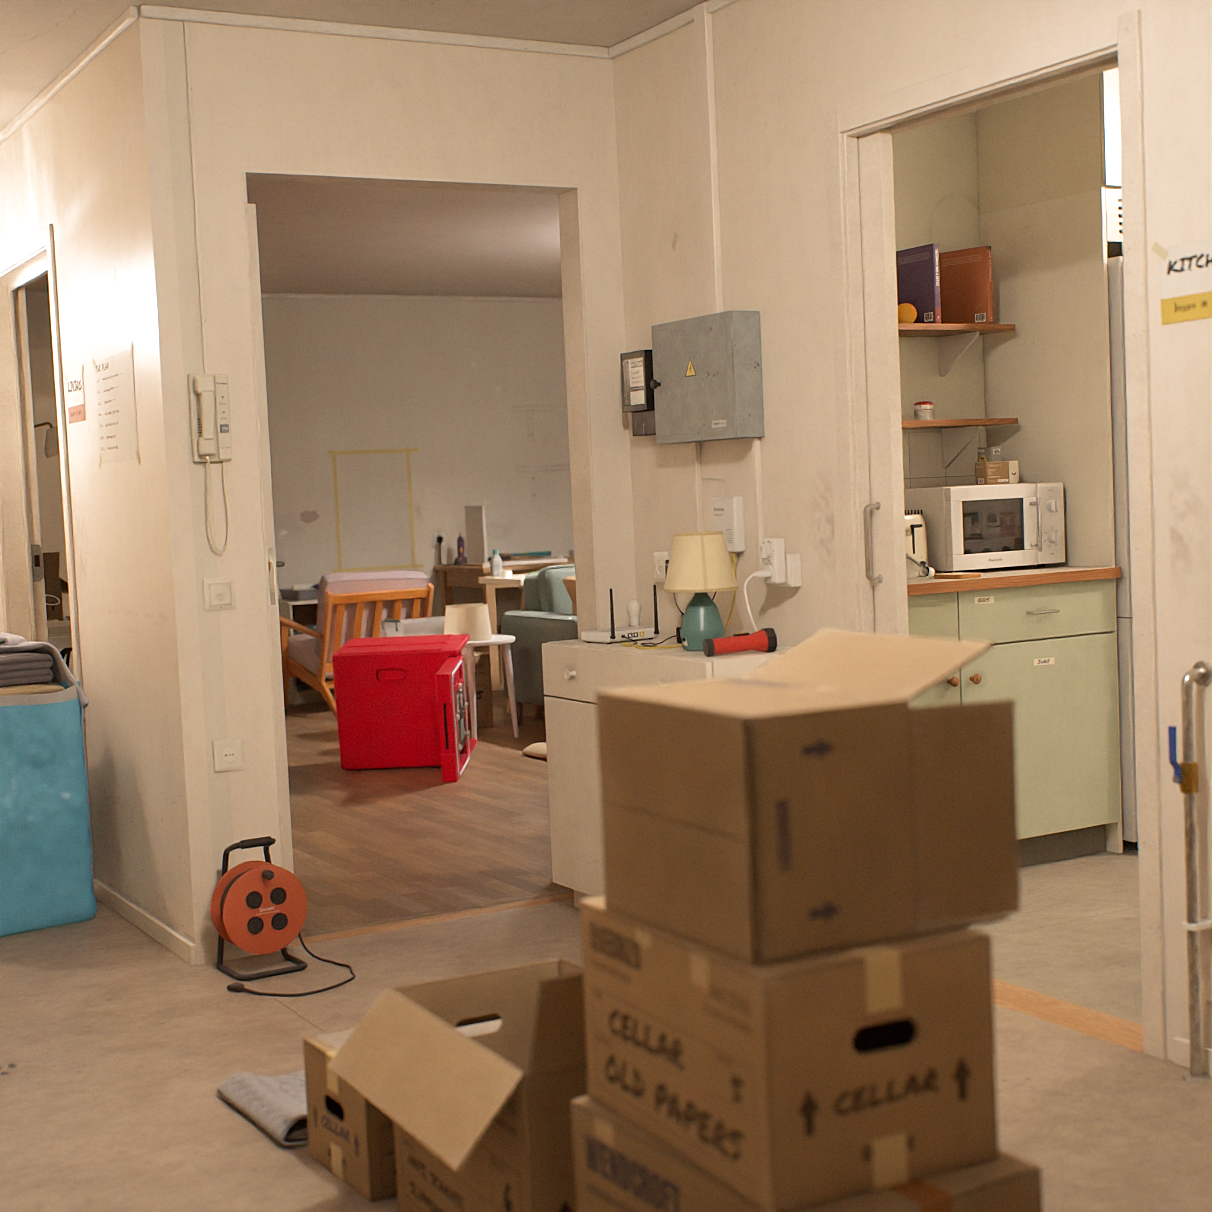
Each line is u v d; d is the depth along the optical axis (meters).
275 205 7.864
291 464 11.280
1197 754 3.571
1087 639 5.559
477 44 5.093
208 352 4.768
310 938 5.030
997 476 5.741
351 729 8.076
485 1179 2.745
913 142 5.887
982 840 2.186
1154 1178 3.086
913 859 2.162
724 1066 2.126
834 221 4.443
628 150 5.291
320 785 7.756
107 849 5.581
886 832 2.142
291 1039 4.108
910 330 5.645
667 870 2.238
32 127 5.759
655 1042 2.282
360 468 11.505
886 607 4.461
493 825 6.640
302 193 7.589
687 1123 2.220
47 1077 3.911
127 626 5.183
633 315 5.333
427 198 7.860
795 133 4.576
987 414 6.064
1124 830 5.696
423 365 11.692
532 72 5.204
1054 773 5.512
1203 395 3.493
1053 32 3.771
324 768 8.243
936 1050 2.140
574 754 5.074
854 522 4.468
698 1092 2.188
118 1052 4.068
